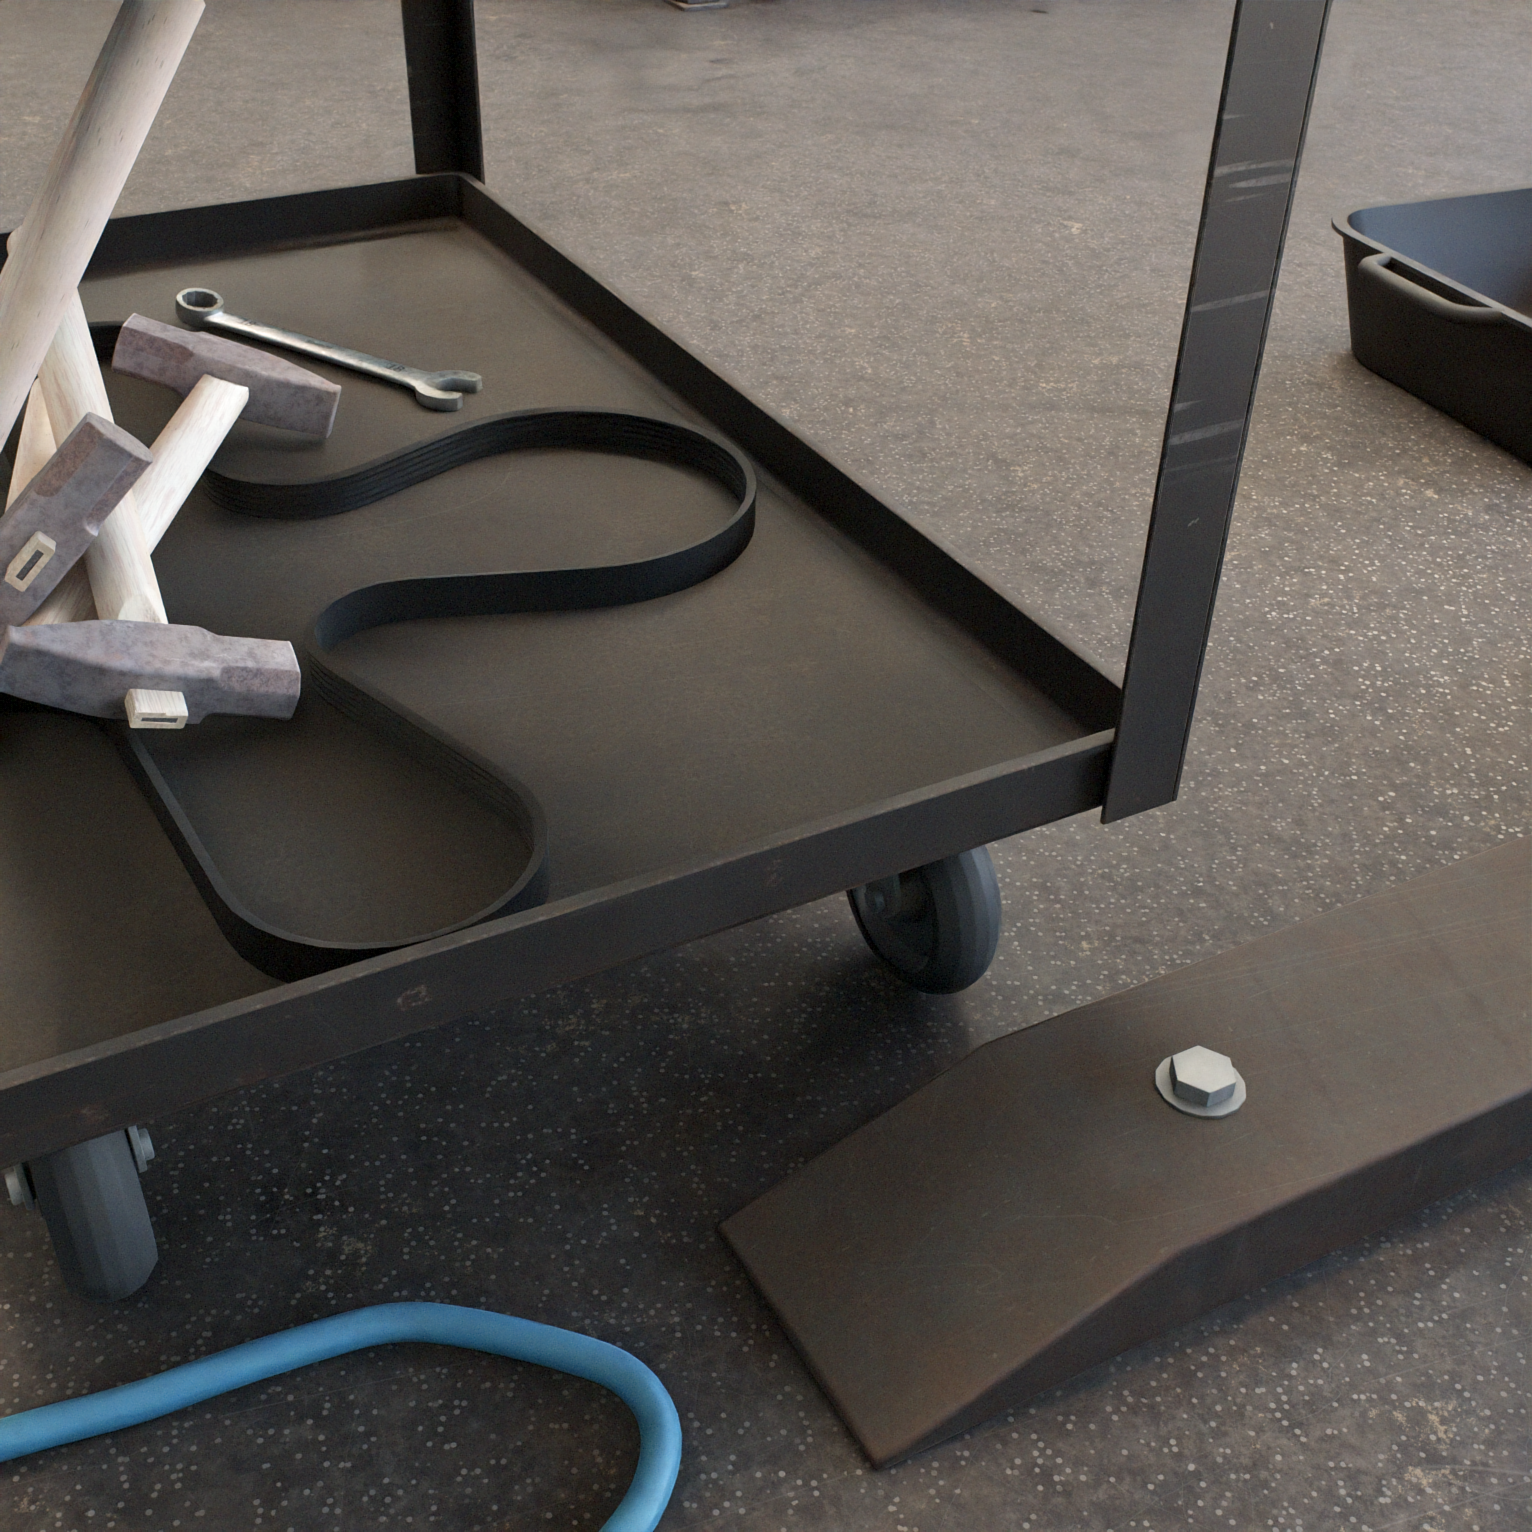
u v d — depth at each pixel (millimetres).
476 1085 764
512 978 607
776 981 821
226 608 820
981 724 755
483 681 774
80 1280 625
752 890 641
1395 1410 643
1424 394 1364
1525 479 1267
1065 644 744
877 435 1303
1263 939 776
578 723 749
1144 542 1177
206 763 720
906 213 1709
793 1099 761
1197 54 2231
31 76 2033
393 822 691
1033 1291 641
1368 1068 713
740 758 731
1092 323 1490
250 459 945
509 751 732
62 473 702
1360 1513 609
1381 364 1400
